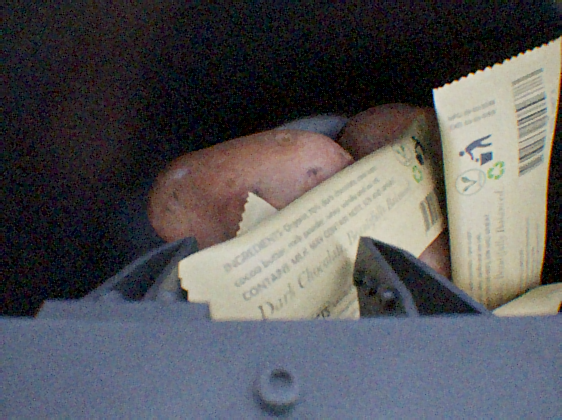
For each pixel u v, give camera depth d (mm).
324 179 142
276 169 138
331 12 148
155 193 162
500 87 136
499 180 151
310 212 115
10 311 114
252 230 105
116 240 172
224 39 137
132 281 93
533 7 135
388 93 232
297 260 105
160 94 139
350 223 124
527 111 141
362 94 239
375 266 93
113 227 166
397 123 197
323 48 177
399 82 216
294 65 187
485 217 159
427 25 160
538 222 174
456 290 88
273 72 186
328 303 112
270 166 139
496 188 152
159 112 148
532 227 172
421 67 195
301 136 148
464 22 153
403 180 154
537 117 143
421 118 187
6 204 101
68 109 104
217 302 94
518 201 160
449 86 132
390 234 140
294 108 246
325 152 145
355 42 176
